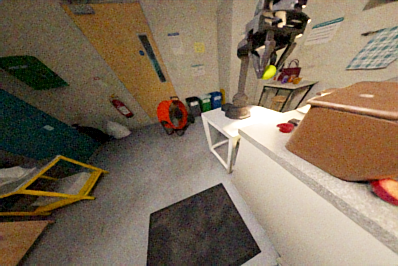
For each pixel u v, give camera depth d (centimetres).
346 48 103.6
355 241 18.0
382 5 80.8
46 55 122.9
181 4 132.1
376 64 90.3
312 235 27.3
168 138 180.9
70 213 95.9
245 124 60.5
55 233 84.1
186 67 185.4
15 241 70.7
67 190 92.8
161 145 166.3
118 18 122.6
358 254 18.5
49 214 96.2
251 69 189.3
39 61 123.0
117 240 75.0
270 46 18.5
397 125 11.1
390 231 13.6
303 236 31.2
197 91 226.6
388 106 12.0
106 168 139.5
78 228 84.8
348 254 20.2
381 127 12.1
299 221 29.8
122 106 180.5
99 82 157.3
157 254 66.0
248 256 60.4
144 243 71.6
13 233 71.3
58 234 83.3
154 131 210.7
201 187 99.2
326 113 15.9
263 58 20.3
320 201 20.8
